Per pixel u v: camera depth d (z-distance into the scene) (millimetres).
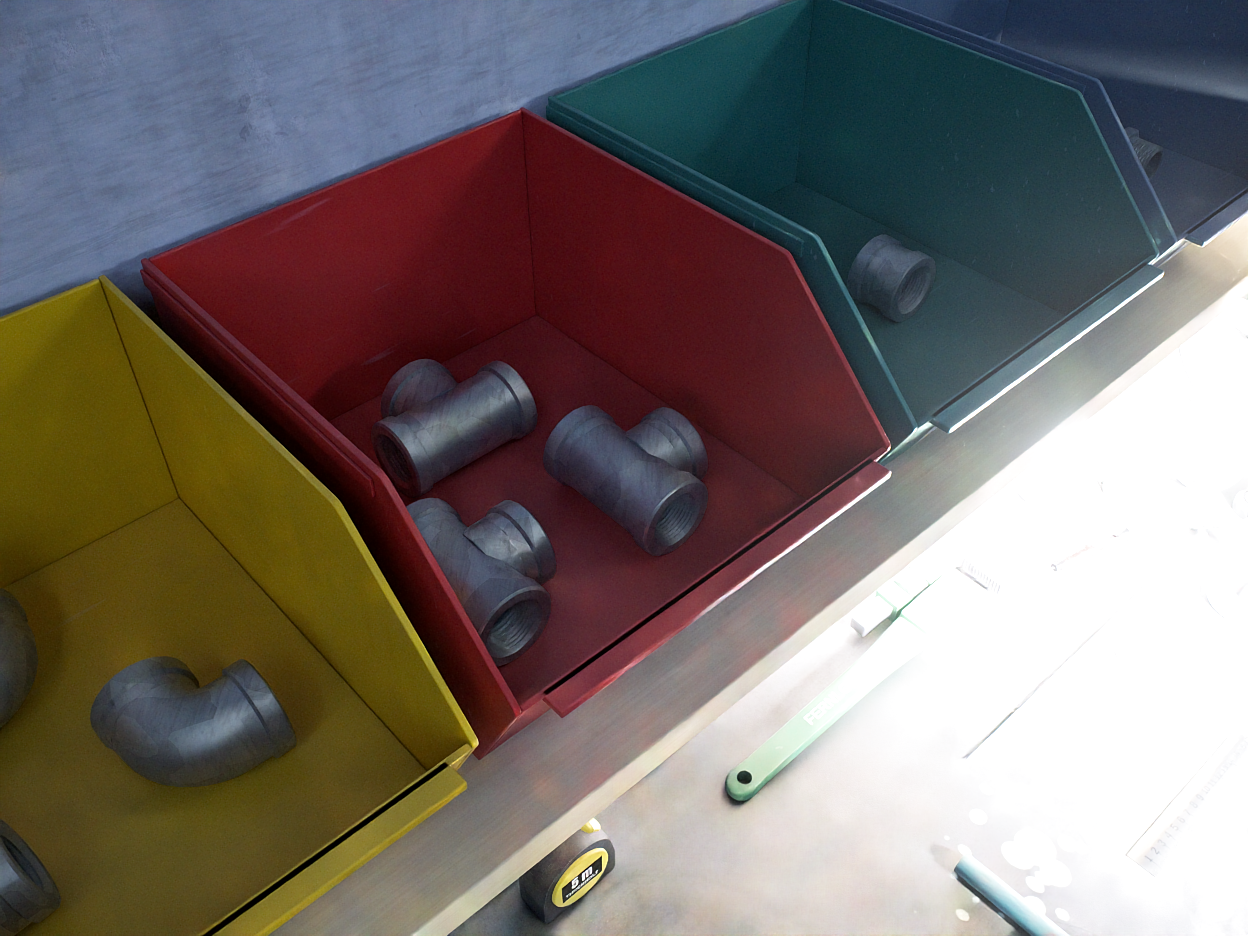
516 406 561
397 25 524
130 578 520
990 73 624
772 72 696
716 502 553
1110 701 1039
